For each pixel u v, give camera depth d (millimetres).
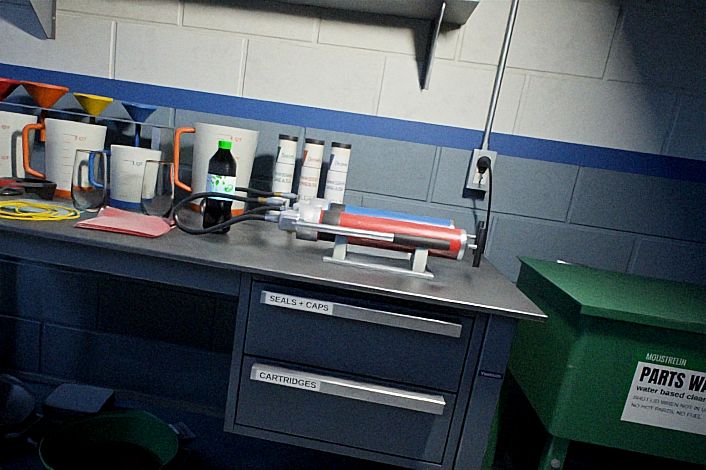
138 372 1919
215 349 1861
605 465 1769
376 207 1687
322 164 1680
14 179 1355
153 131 1550
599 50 1515
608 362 1071
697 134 1528
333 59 1611
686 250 1597
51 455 1424
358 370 1037
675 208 1576
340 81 1621
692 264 1603
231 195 1165
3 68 1747
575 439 1114
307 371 1045
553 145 1582
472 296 995
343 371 1054
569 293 1124
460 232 1104
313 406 1065
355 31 1586
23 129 1382
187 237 1153
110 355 1919
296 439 1085
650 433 1091
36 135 1781
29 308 1921
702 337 1038
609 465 1767
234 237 1230
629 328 1052
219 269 1035
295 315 1030
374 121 1633
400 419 1047
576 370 1084
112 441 1588
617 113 1543
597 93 1539
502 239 1658
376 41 1585
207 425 1791
